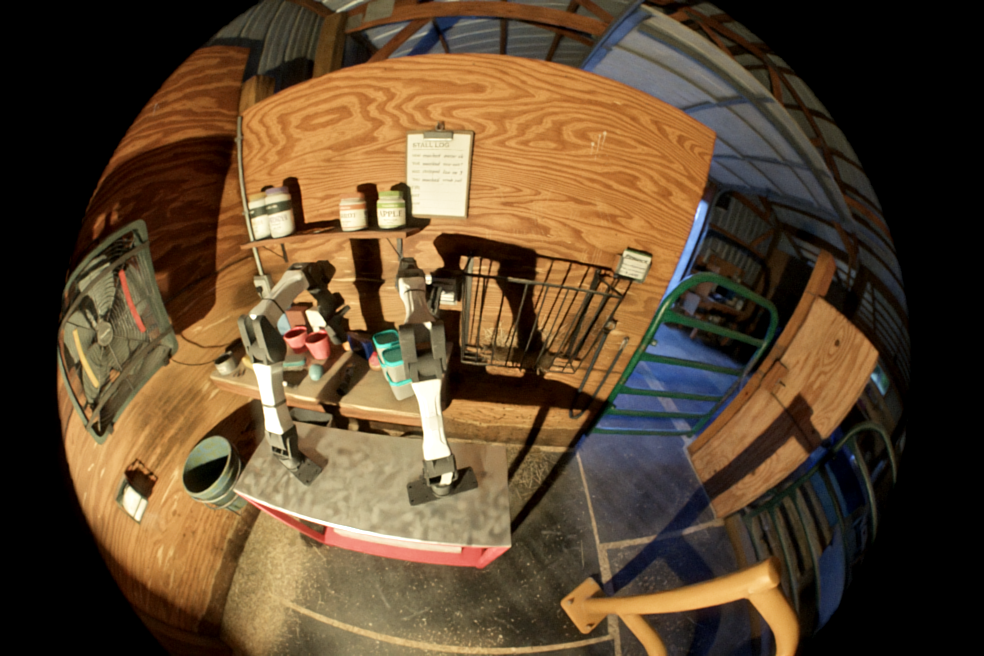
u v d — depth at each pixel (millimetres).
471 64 411
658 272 811
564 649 666
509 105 503
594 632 721
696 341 3598
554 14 461
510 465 1508
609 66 838
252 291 921
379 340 754
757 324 3184
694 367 1141
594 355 1074
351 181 657
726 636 440
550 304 948
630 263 765
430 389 476
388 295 953
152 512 285
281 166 578
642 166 573
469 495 594
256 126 434
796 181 716
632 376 2462
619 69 832
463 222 760
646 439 1752
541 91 463
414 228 730
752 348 3362
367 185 671
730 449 1204
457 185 667
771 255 2653
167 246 380
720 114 740
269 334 424
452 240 803
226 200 596
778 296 2639
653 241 737
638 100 423
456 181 658
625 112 463
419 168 630
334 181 650
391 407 744
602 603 698
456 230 779
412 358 442
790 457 706
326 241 797
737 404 1229
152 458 364
